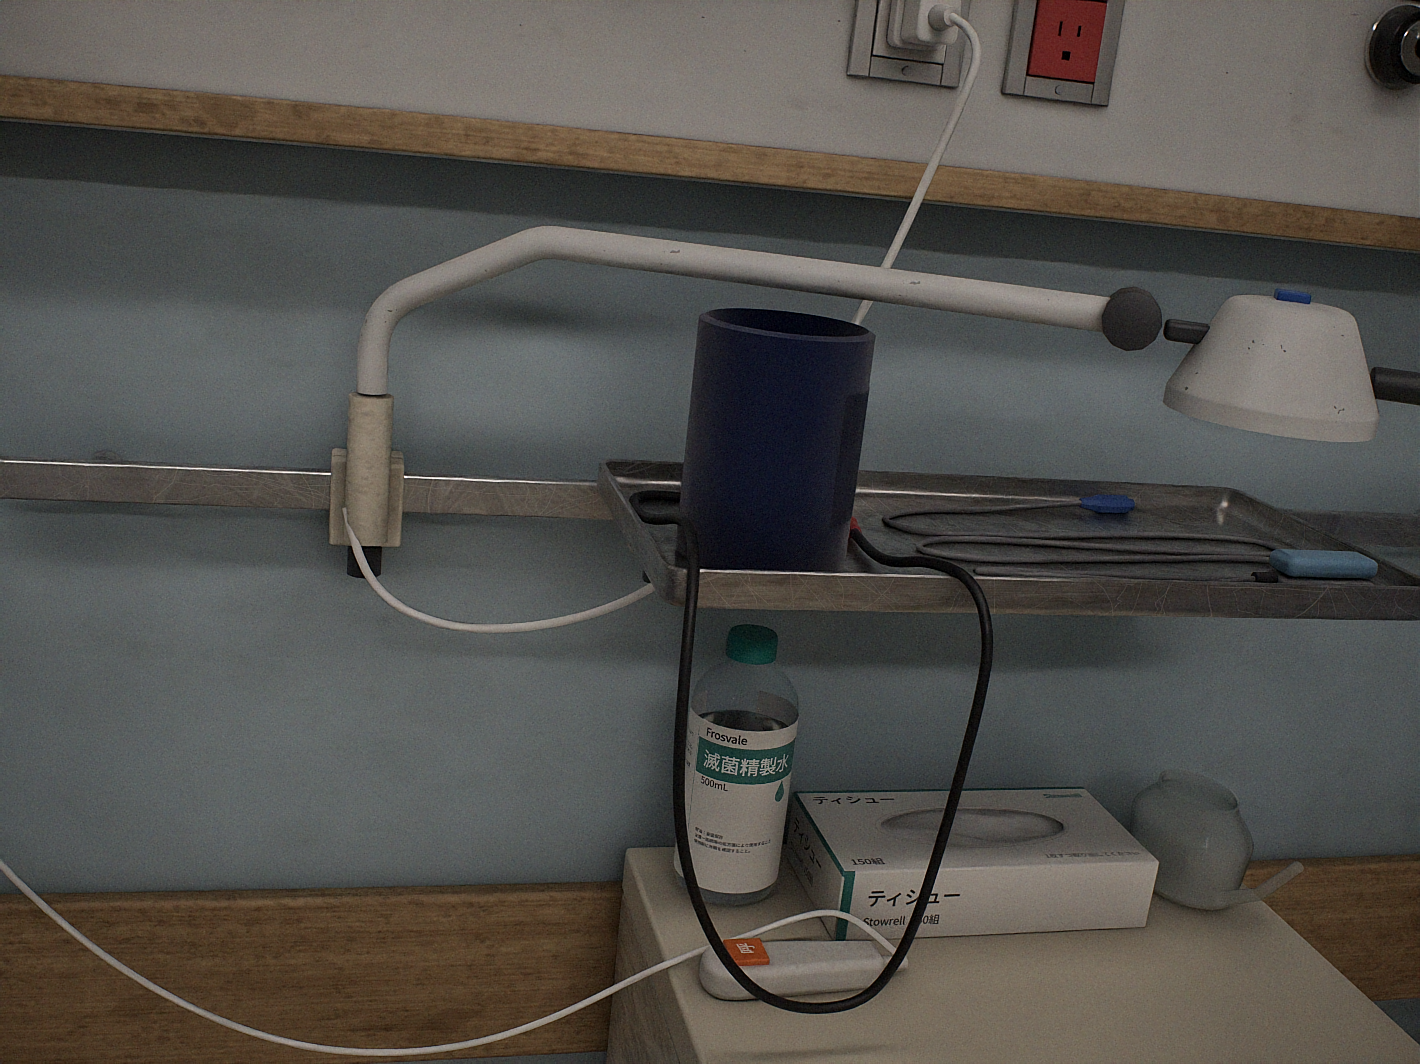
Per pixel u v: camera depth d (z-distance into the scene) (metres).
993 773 1.121
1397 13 0.917
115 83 0.764
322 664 0.973
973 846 0.980
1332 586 0.803
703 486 0.757
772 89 0.845
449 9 0.792
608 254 0.787
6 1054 0.981
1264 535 0.965
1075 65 0.874
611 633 1.014
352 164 0.884
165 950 0.986
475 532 0.970
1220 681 1.146
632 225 0.934
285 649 0.964
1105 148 0.903
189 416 0.906
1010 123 0.884
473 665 0.998
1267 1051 0.871
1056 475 1.058
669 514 0.771
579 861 1.061
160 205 0.866
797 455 0.736
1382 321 1.084
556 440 0.965
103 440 0.898
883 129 0.867
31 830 0.960
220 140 0.863
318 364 0.915
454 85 0.804
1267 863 1.199
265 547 0.941
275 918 0.997
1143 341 0.720
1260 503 0.990
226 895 0.993
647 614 1.016
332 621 0.966
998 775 1.123
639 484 0.918
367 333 0.835
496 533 0.974
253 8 0.769
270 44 0.776
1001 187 0.890
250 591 0.947
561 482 0.933
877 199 0.967
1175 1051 0.862
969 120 0.877
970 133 0.880
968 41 0.863
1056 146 0.895
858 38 0.842
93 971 0.978
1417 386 0.700
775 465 0.737
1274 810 1.197
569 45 0.812
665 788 1.060
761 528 0.746
